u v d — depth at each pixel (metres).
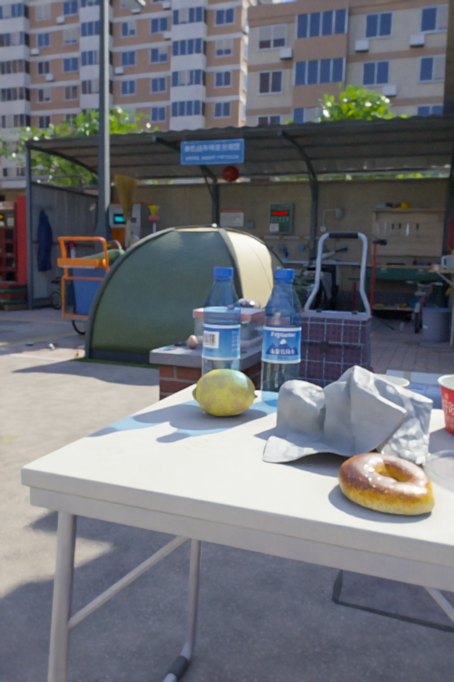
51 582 1.396
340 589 1.398
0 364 4.259
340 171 9.331
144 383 3.729
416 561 0.497
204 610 1.300
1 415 2.872
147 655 1.146
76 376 3.894
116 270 4.630
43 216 8.968
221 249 4.495
